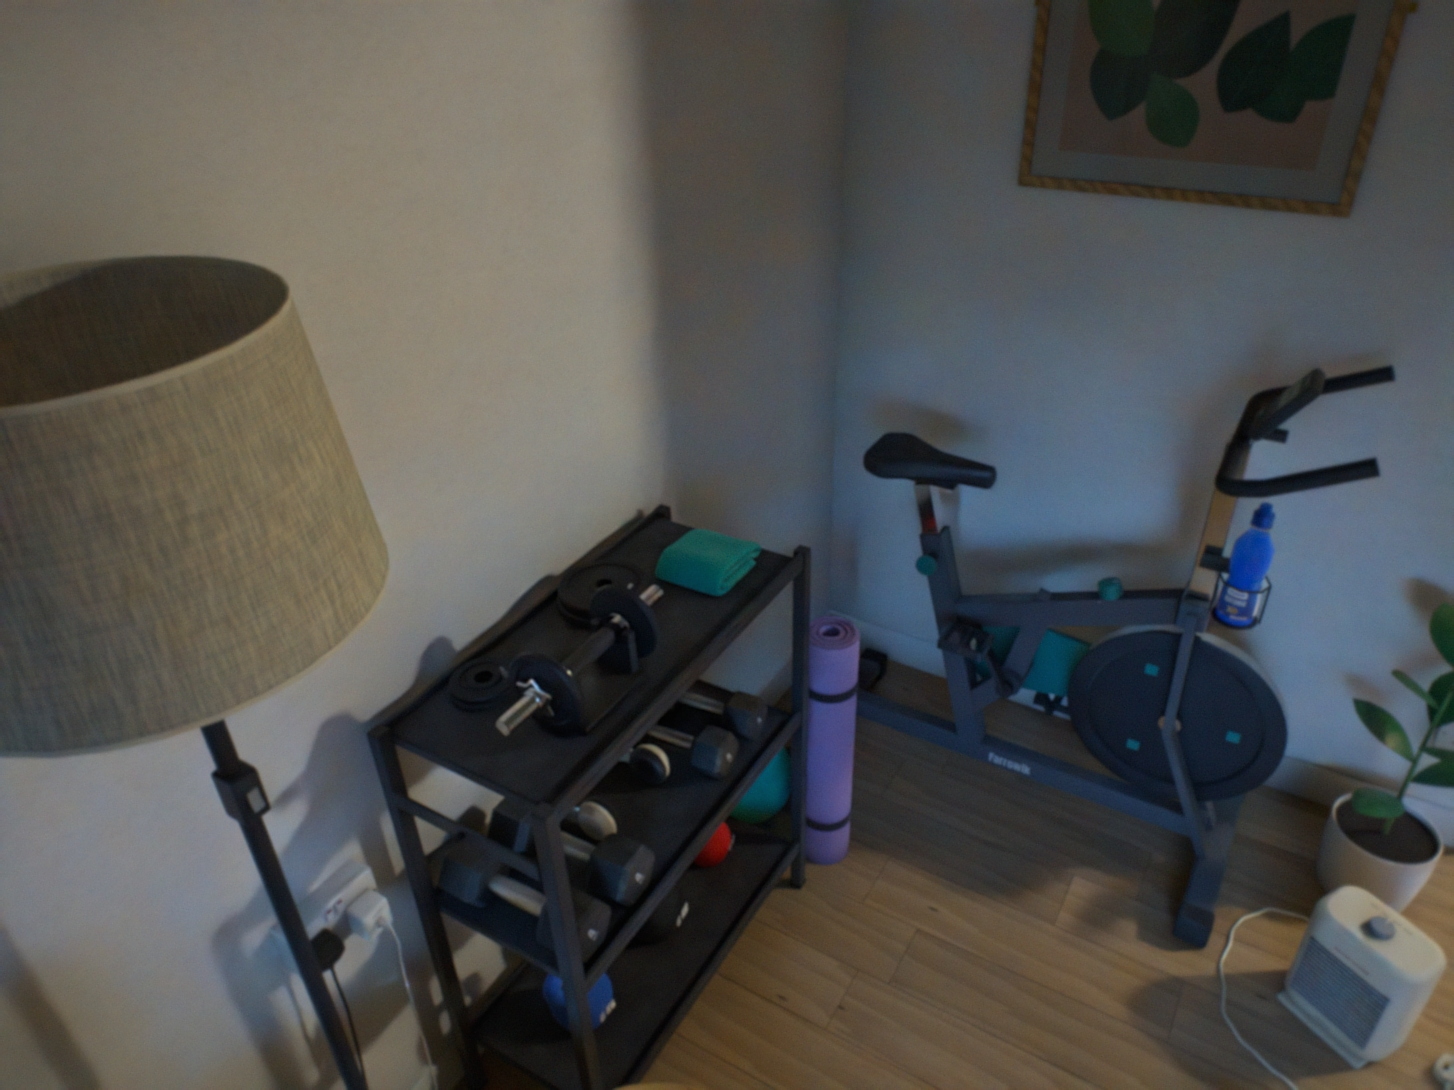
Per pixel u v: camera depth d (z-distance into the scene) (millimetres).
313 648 813
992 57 2022
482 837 1384
